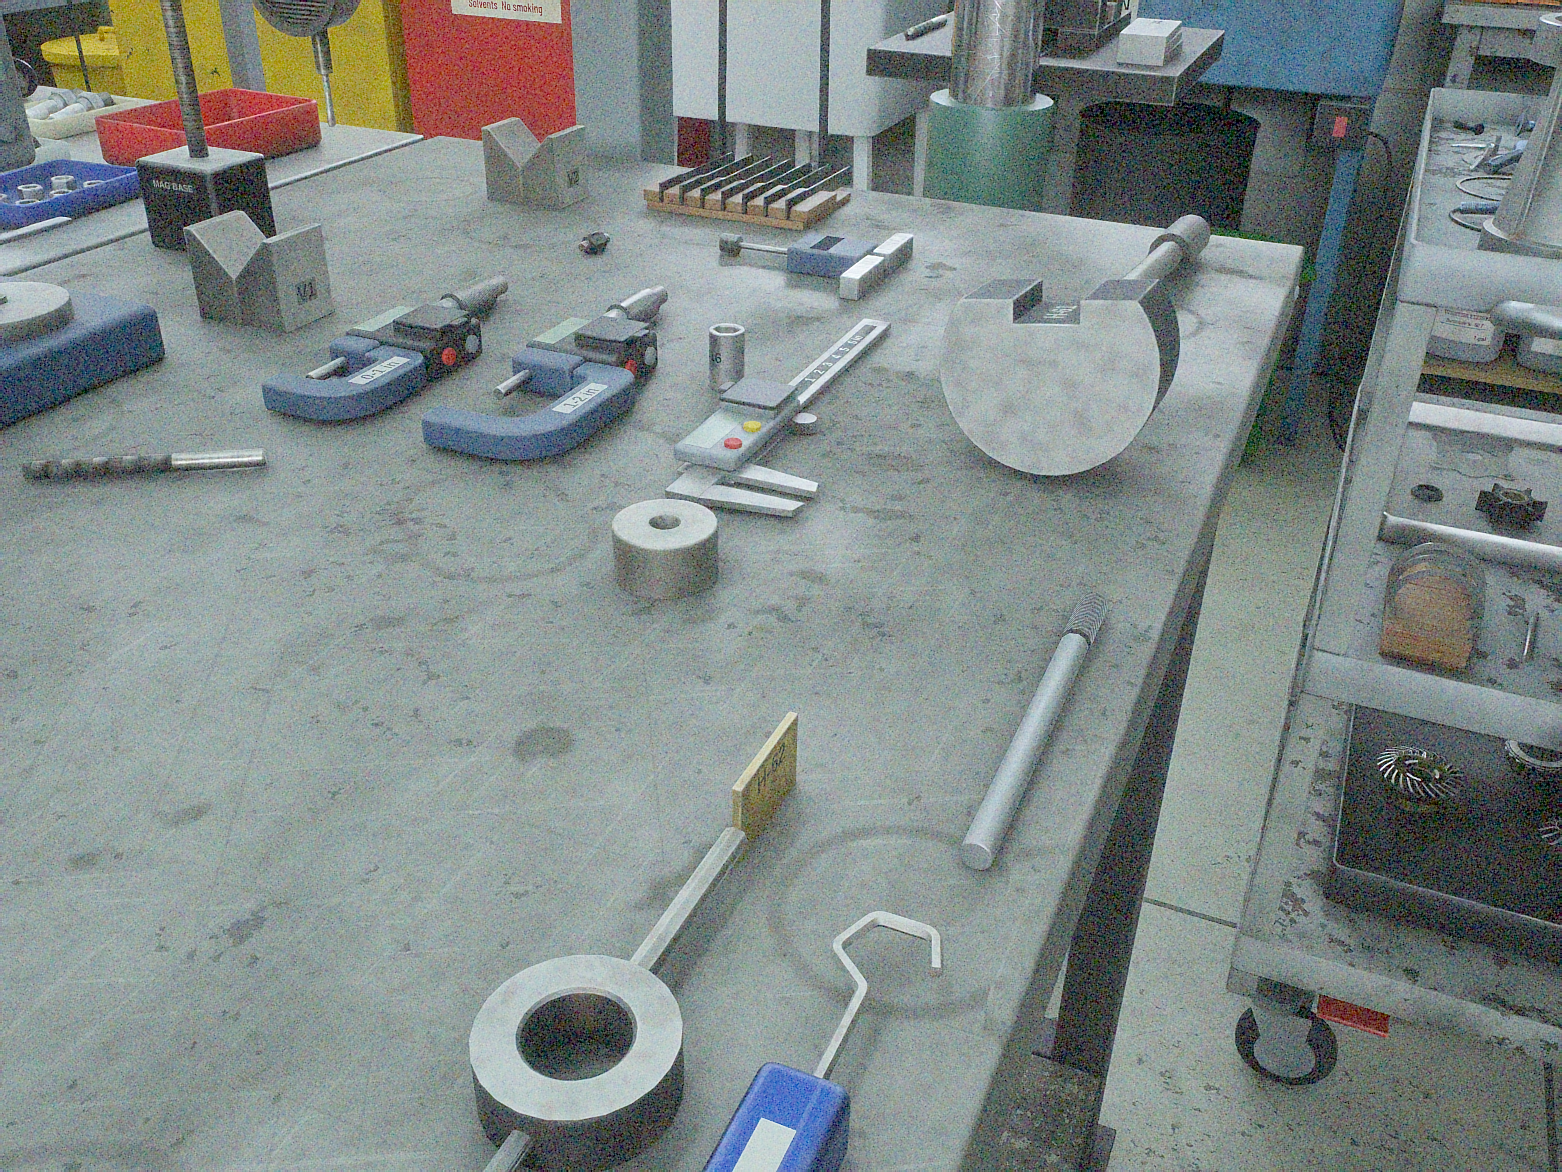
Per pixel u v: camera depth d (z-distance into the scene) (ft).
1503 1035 4.179
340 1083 1.056
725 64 4.128
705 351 2.418
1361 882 4.608
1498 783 5.264
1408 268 3.315
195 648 1.573
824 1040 1.101
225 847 1.284
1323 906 4.679
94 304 2.276
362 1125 1.024
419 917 1.211
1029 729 1.414
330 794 1.354
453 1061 1.076
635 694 1.511
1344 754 5.271
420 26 10.913
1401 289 3.345
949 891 1.252
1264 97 10.145
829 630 1.633
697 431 2.015
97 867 1.258
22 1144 1.004
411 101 11.265
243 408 2.164
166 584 1.695
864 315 2.597
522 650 1.583
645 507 1.739
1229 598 7.553
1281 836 4.180
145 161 2.781
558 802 1.350
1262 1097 4.675
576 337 2.246
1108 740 1.455
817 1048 1.094
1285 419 9.254
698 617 1.652
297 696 1.496
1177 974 5.152
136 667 1.538
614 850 1.291
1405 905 4.581
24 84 4.042
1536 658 4.042
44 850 1.276
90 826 1.306
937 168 3.835
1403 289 3.340
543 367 2.197
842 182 3.340
